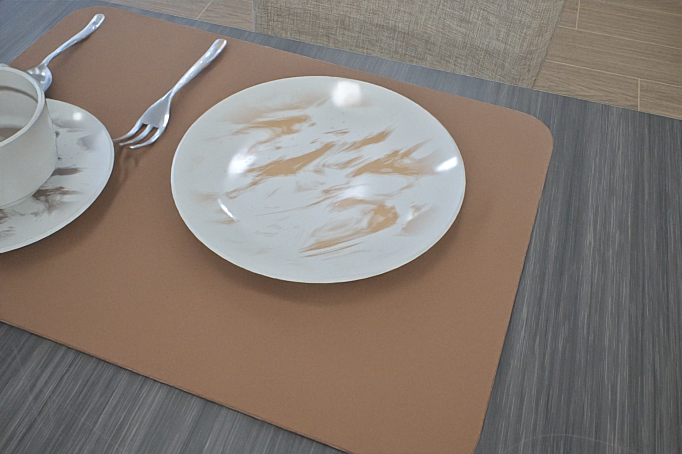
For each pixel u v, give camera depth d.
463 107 0.524
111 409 0.355
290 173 0.460
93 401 0.357
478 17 0.902
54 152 0.429
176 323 0.386
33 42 0.565
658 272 0.429
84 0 0.609
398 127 0.488
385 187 0.455
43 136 0.409
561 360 0.384
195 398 0.361
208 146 0.464
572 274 0.425
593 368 0.382
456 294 0.407
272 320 0.390
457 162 0.455
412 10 0.950
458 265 0.421
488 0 0.884
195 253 0.420
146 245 0.422
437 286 0.410
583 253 0.437
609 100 1.757
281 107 0.498
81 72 0.534
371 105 0.500
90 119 0.472
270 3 1.015
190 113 0.507
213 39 0.570
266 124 0.490
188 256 0.418
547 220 0.455
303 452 0.343
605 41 1.935
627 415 0.364
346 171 0.464
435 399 0.361
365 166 0.467
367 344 0.382
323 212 0.438
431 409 0.357
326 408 0.355
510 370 0.379
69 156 0.457
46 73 0.517
